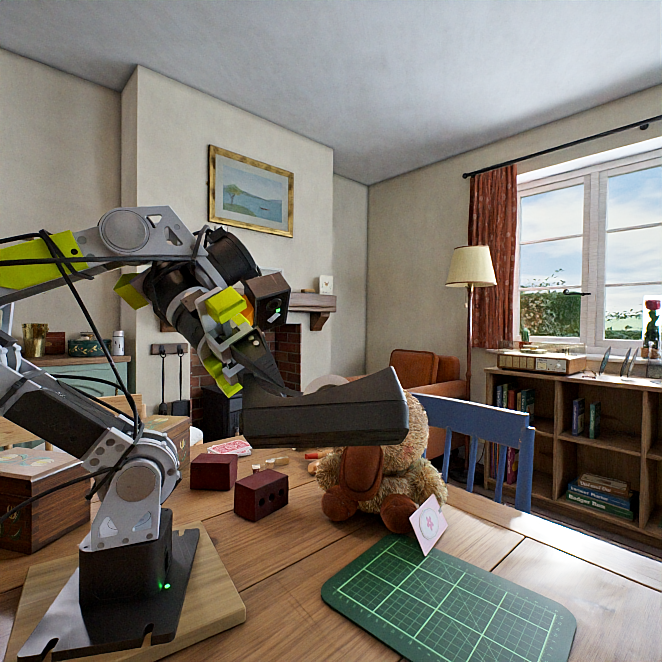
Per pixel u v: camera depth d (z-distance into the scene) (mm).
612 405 2217
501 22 1671
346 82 2105
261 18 1667
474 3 1573
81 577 377
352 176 3469
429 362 2815
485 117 2444
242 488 601
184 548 475
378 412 333
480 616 400
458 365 2865
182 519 592
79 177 2105
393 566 480
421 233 3246
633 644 373
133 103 2039
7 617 395
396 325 3449
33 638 339
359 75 2044
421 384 2805
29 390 359
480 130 2610
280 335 2935
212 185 2247
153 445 402
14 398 354
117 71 2039
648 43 1783
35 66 1965
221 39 1795
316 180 2819
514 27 1698
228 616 381
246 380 361
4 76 1884
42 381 380
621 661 353
